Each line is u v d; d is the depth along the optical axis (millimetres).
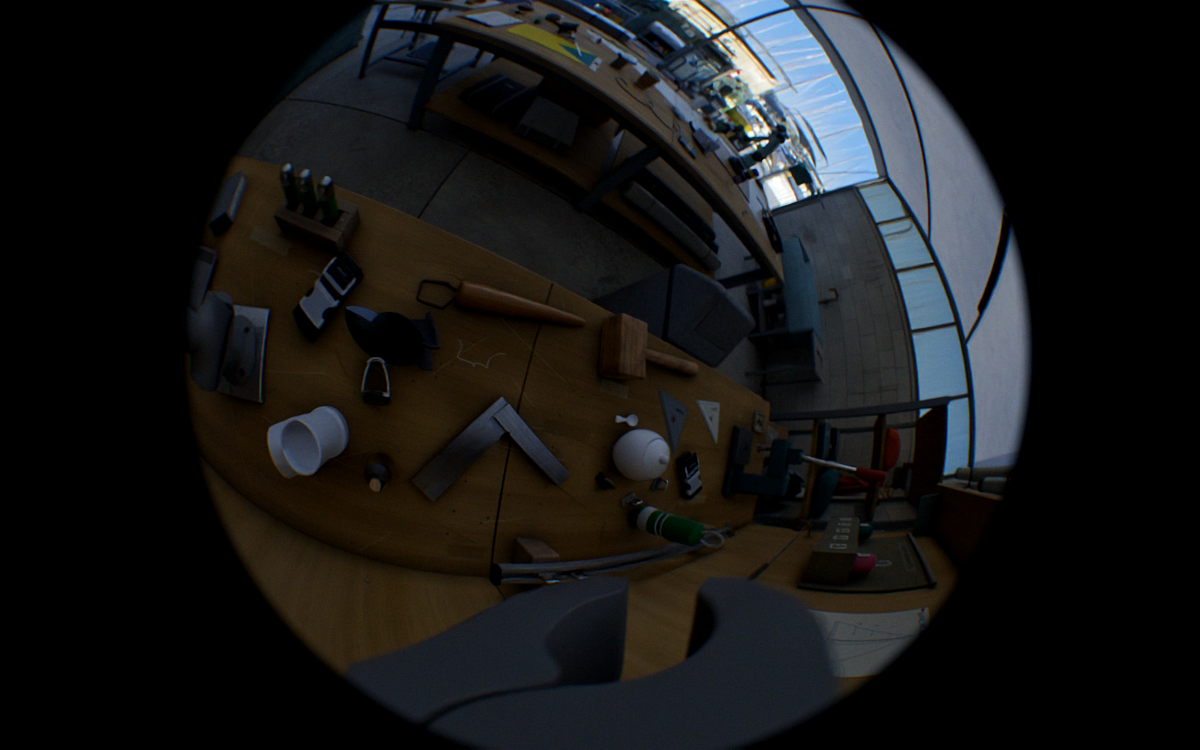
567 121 1310
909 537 308
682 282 1102
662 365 634
